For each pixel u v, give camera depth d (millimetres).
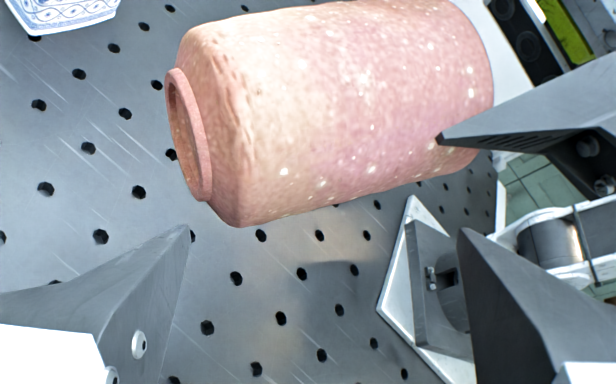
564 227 334
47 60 359
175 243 122
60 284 102
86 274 106
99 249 323
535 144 113
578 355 56
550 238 337
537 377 61
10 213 303
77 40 380
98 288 98
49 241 308
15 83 338
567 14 128
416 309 434
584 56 128
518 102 104
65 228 317
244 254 377
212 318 343
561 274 323
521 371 67
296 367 362
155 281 108
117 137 362
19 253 297
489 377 82
